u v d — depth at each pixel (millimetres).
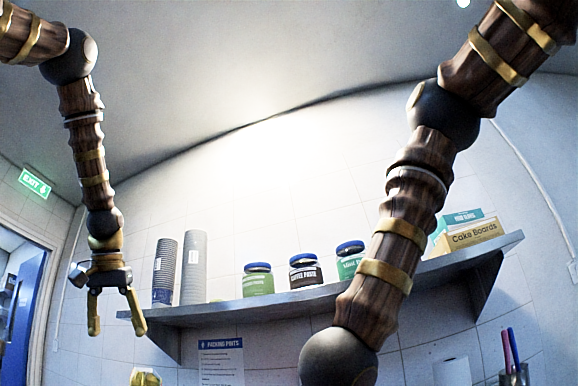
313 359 167
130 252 1358
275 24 909
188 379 862
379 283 173
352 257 602
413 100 202
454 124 172
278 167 1196
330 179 1042
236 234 1105
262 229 1062
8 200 1336
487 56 98
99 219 362
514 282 525
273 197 1120
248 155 1327
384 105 1122
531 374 350
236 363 828
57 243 1780
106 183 359
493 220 446
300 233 980
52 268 1666
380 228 198
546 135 599
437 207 196
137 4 728
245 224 1111
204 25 892
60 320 1392
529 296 471
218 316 688
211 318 720
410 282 172
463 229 486
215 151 1470
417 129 205
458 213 534
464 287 621
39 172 1563
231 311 620
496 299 542
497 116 790
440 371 443
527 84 738
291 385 720
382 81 1169
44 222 1677
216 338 907
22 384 1103
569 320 322
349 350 158
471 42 106
